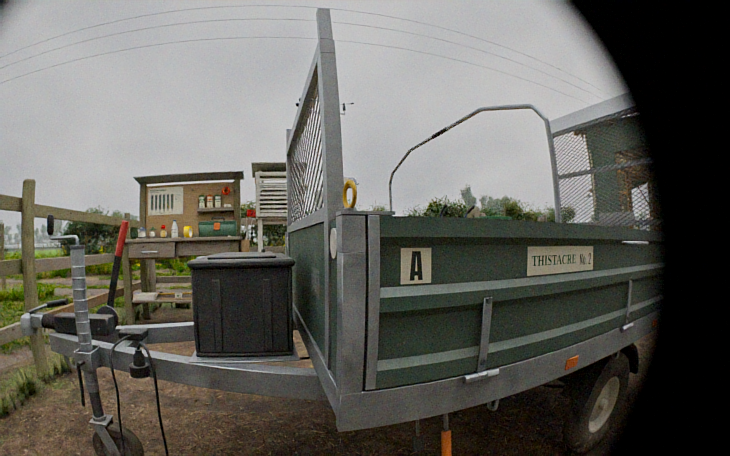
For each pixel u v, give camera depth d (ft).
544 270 1.955
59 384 5.212
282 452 3.856
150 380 6.073
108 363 3.179
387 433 4.140
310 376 2.647
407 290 1.850
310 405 5.229
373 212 1.791
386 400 1.847
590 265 2.009
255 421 4.696
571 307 2.004
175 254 9.760
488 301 1.844
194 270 3.004
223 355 3.044
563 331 1.975
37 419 3.796
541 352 1.943
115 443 3.128
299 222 3.750
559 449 2.699
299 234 3.948
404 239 1.823
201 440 4.078
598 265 2.024
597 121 4.339
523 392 4.527
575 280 1.949
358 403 1.834
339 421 1.831
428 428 4.089
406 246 1.858
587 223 5.130
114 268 3.859
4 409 3.648
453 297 1.852
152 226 11.342
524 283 1.911
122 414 4.550
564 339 1.964
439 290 1.857
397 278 1.861
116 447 3.035
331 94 2.153
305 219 3.252
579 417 2.302
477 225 1.846
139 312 11.481
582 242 1.974
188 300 9.937
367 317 1.824
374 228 1.792
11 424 3.408
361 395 1.832
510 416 3.897
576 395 2.391
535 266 1.945
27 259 5.134
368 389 1.831
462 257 1.890
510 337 1.952
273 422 4.673
